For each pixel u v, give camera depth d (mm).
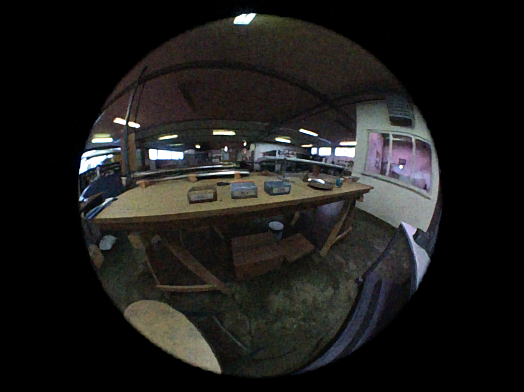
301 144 9956
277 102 2682
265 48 636
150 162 6679
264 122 4724
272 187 347
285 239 1067
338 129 3924
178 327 69
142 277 404
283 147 10684
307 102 2397
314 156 7480
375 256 674
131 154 805
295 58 807
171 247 318
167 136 4663
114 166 2259
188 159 5991
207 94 1988
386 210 1272
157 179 496
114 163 2364
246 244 788
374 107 956
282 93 2138
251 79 1586
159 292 378
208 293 527
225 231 1271
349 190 499
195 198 267
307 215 1723
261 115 3847
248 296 552
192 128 4702
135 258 530
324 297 484
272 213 369
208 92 1902
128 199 254
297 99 2336
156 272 316
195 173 602
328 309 382
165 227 244
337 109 2256
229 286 604
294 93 2048
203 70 1022
